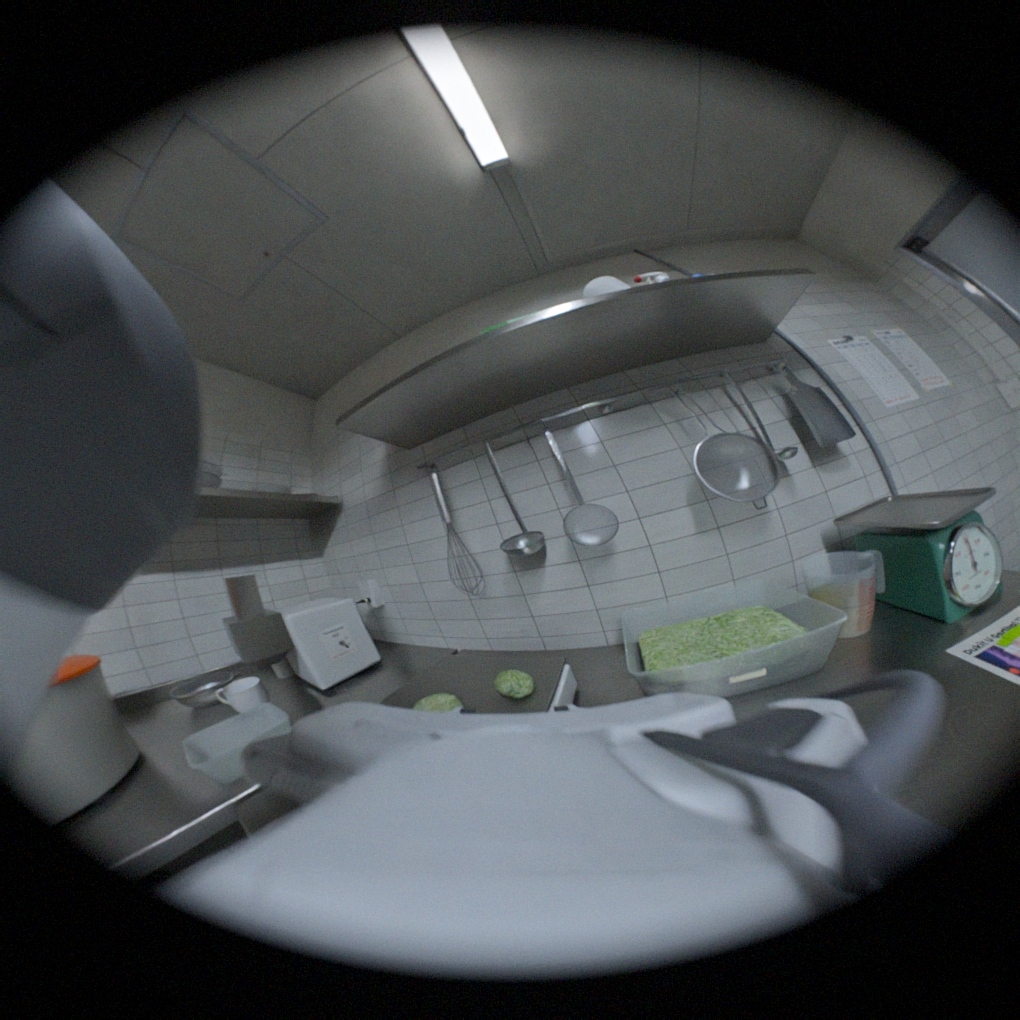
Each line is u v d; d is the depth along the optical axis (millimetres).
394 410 444
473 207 235
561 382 475
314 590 722
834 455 263
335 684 350
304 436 918
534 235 369
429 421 531
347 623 467
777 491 323
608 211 249
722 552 360
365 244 294
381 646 605
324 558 813
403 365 744
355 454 773
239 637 246
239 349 485
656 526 416
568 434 496
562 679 261
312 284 375
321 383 906
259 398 702
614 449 457
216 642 323
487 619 526
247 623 276
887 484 193
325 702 269
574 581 463
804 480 297
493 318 616
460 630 551
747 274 141
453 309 703
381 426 491
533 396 519
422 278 503
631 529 433
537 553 498
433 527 604
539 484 510
